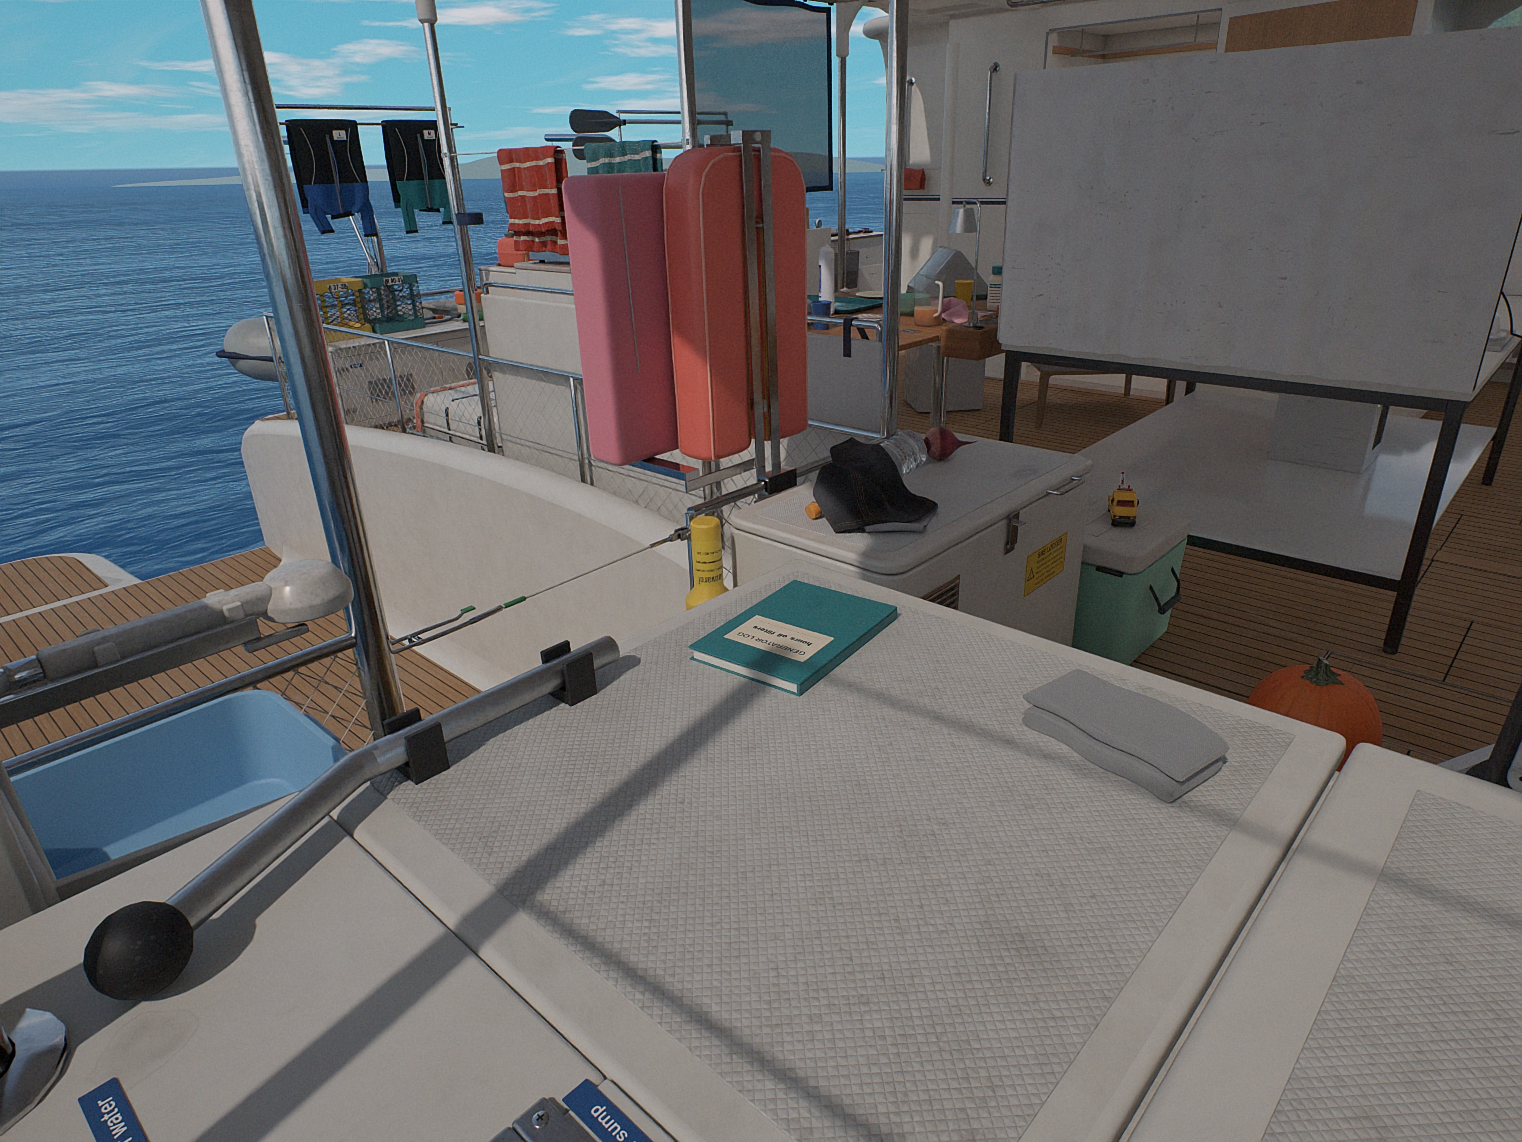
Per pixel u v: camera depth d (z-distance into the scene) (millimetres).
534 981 445
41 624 4760
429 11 3229
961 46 5424
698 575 1938
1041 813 544
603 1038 415
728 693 678
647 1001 431
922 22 5721
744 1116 379
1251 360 2549
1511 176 2077
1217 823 531
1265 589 2981
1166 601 2535
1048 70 2666
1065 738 604
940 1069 394
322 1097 393
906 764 592
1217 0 4503
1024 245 2867
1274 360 2518
